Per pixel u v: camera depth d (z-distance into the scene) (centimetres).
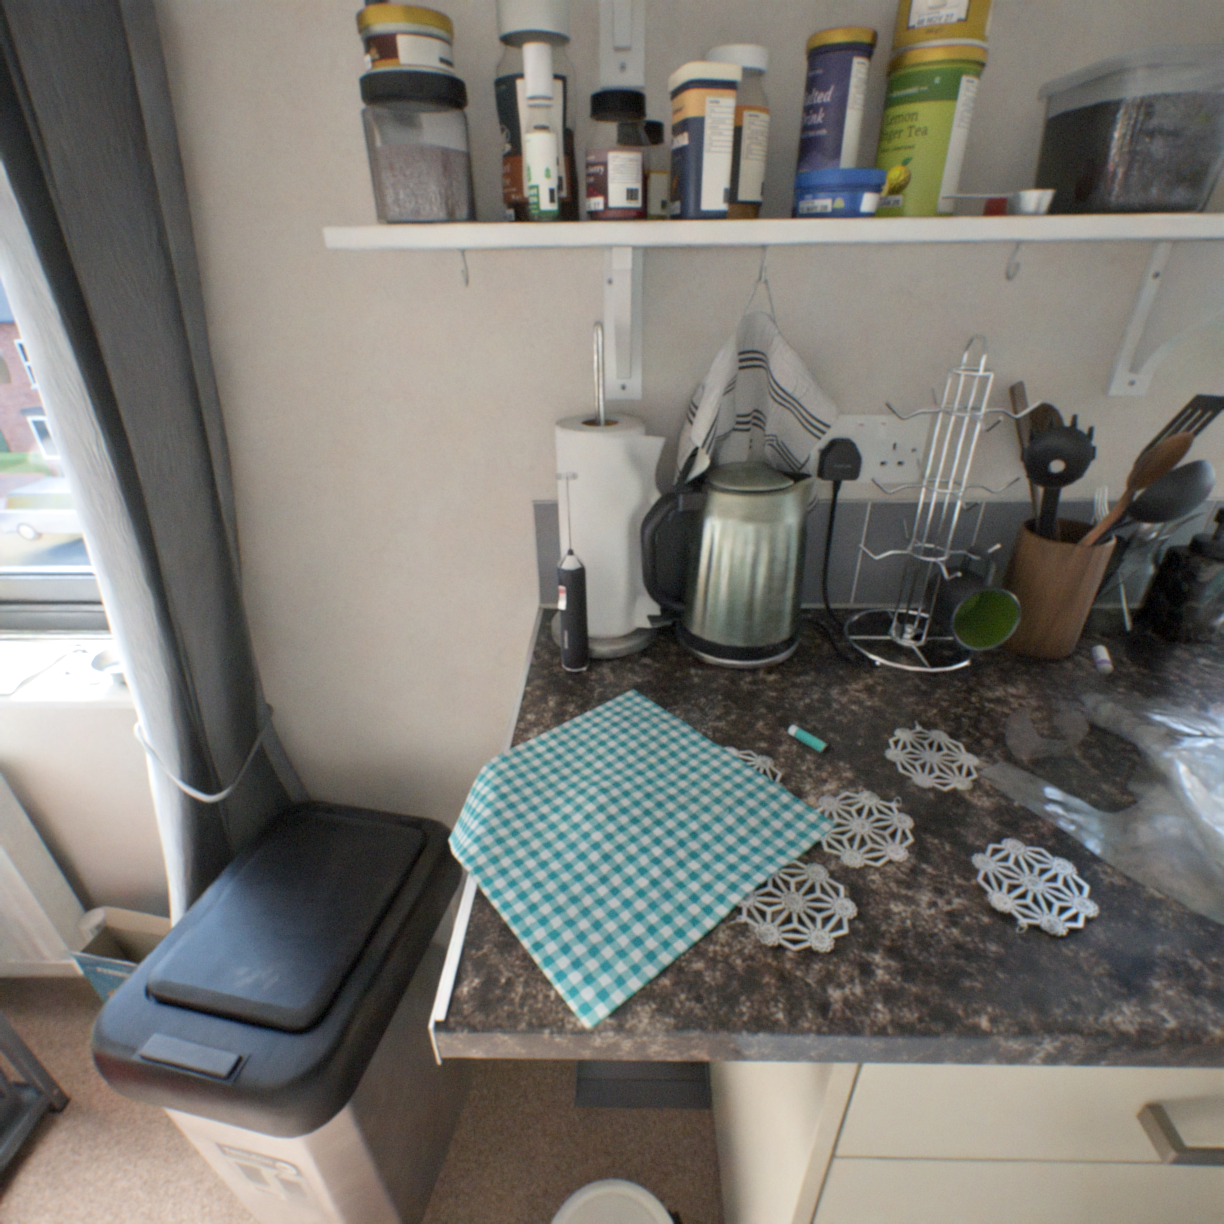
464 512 91.8
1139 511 68.5
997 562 93.1
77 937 127.9
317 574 96.8
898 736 70.3
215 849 108.5
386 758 113.7
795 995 46.1
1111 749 68.6
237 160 72.5
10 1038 110.7
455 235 58.3
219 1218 107.3
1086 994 46.0
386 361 82.3
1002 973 47.4
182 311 73.8
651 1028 44.4
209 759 89.7
